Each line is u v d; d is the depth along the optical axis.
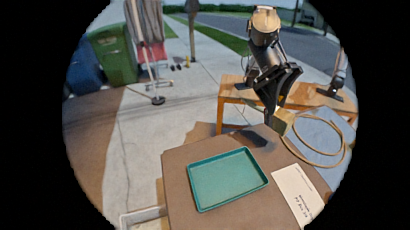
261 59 0.314
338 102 0.724
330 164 0.377
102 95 2.011
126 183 0.990
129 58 1.950
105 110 1.710
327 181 0.335
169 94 1.998
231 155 0.415
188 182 0.356
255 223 0.276
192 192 0.335
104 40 1.633
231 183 0.350
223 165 0.391
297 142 0.453
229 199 0.317
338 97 0.751
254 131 0.498
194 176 0.365
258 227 0.269
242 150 0.425
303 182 0.342
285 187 0.336
